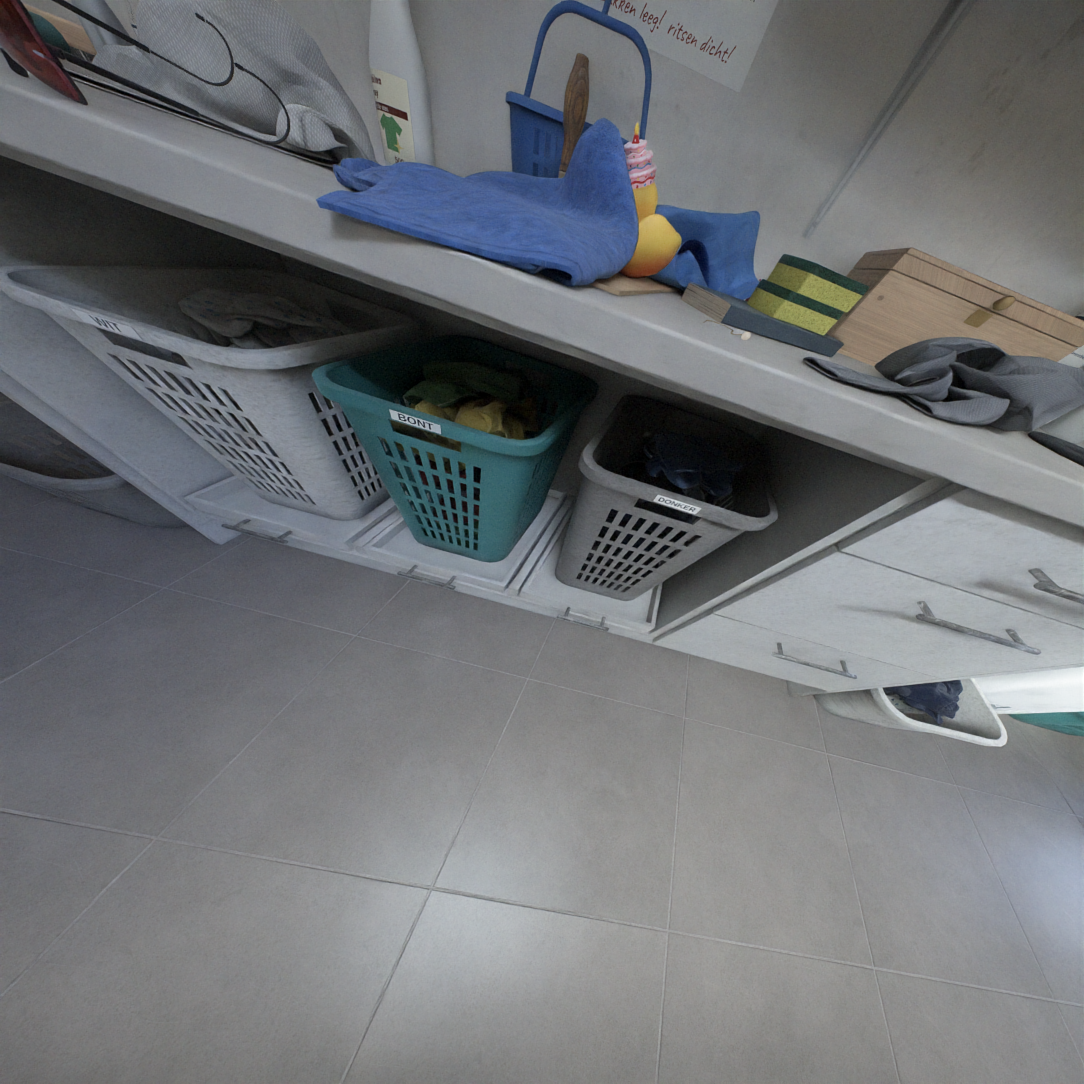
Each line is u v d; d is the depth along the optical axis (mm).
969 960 693
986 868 831
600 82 438
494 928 548
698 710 911
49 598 689
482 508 618
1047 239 476
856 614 535
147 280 509
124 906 470
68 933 445
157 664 663
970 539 356
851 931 673
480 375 561
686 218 394
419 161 455
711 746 853
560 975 533
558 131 394
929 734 1072
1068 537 329
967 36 367
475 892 570
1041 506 286
